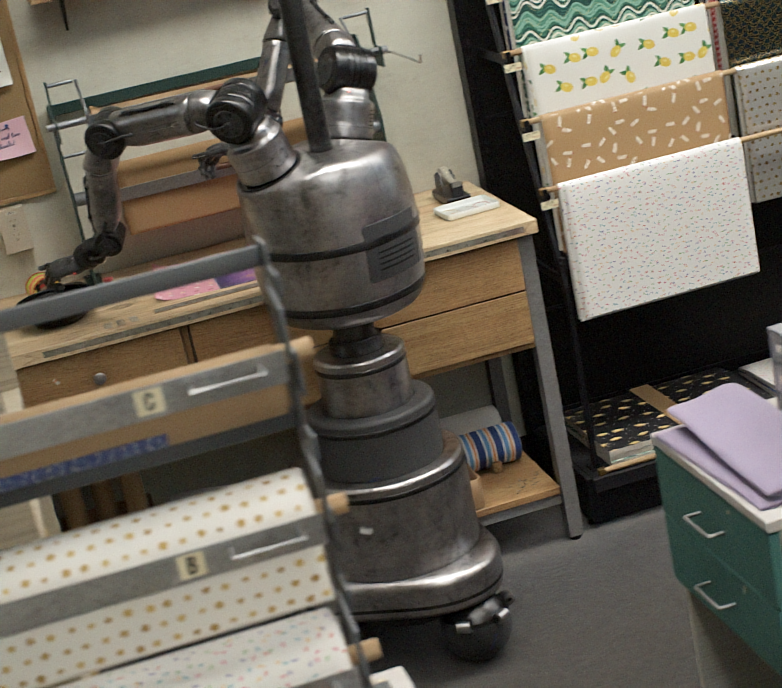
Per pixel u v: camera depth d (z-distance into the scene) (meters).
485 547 4.019
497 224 4.284
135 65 4.504
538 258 4.848
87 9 4.436
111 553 1.891
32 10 4.402
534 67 4.416
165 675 1.963
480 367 4.976
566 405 4.989
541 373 4.407
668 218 4.498
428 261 4.237
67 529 4.636
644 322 4.984
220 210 4.456
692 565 3.044
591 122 4.435
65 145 4.510
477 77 4.666
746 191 4.535
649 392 4.927
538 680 3.906
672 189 4.480
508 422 4.728
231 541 1.901
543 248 4.844
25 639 1.877
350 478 3.928
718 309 5.035
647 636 3.999
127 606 1.898
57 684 2.128
